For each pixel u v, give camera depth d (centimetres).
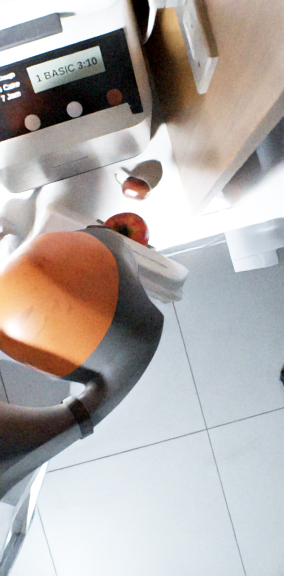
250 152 49.1
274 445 182.4
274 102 34.6
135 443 182.2
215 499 182.4
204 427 182.3
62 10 59.8
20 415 48.0
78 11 61.0
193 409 182.3
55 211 67.2
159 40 73.2
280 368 182.4
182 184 90.2
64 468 182.2
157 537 182.3
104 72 66.6
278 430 182.4
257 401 182.4
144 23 83.0
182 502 182.3
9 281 45.7
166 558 182.3
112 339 48.7
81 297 46.3
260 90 36.5
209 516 182.4
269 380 182.4
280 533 182.5
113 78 67.2
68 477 182.1
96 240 52.9
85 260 47.9
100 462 182.2
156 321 51.5
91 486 182.2
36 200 91.0
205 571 182.4
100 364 49.5
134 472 182.2
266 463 182.4
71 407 49.3
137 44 66.4
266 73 34.4
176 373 182.2
